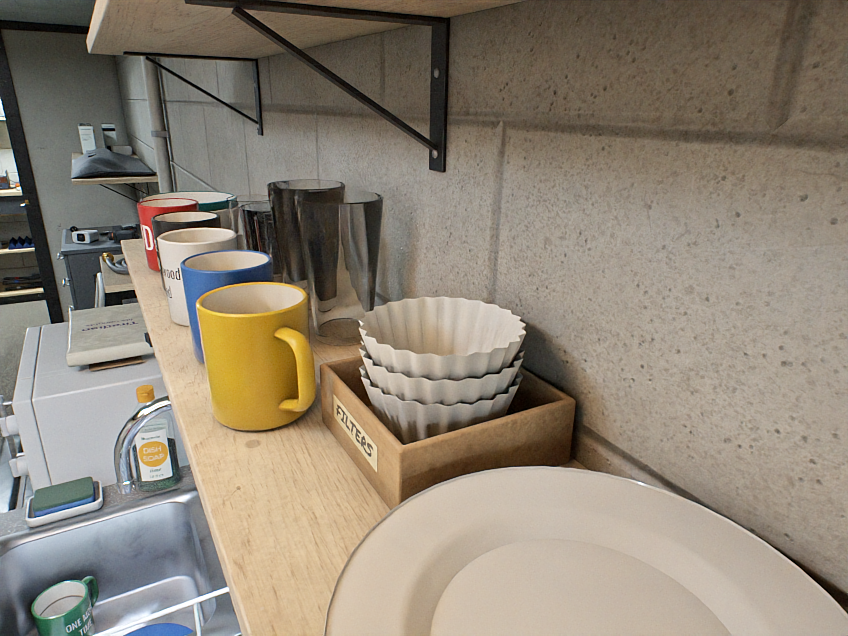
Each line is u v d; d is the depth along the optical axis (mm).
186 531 1134
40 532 1035
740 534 289
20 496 1267
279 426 445
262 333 412
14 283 4958
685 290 316
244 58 949
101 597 1106
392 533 289
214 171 1437
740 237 284
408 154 562
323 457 412
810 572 281
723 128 284
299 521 349
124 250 967
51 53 3574
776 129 262
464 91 466
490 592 272
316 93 751
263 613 287
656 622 257
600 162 354
